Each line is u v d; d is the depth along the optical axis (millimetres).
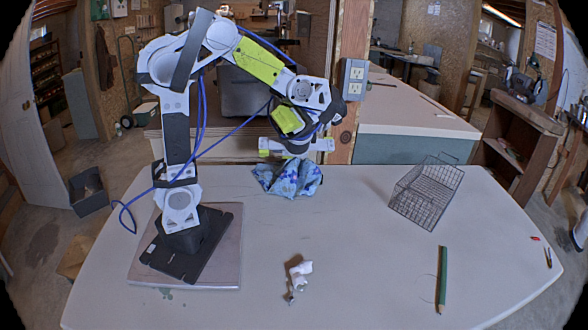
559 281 888
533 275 351
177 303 339
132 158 2067
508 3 2238
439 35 2927
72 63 3709
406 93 1076
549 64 1198
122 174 1841
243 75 645
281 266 422
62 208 1379
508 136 1829
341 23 529
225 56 285
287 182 576
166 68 246
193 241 392
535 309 808
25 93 827
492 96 1606
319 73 699
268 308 351
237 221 494
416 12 3399
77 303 284
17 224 1097
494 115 1728
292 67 390
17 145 1011
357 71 548
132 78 2520
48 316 665
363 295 373
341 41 555
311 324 330
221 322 322
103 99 2189
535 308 814
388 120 734
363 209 559
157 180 321
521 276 359
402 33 4009
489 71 4329
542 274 344
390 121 728
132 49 2640
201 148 776
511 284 349
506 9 2602
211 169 672
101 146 2259
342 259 439
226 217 489
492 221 517
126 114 2726
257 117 748
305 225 511
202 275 379
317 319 337
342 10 510
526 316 798
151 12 2920
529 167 1326
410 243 470
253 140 775
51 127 1987
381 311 346
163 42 237
